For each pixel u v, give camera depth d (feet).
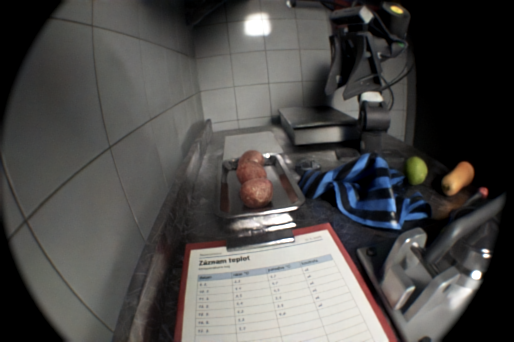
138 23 0.973
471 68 3.324
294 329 0.626
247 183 1.336
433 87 3.564
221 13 2.663
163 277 0.820
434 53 3.238
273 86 3.175
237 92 3.175
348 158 1.867
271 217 1.280
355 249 0.953
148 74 1.175
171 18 1.626
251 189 1.302
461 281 0.523
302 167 1.726
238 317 0.698
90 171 0.611
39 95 0.358
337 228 1.115
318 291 0.767
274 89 3.194
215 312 0.723
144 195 1.031
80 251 0.485
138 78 1.033
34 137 0.353
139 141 1.037
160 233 0.909
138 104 1.040
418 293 0.594
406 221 1.043
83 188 0.562
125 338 0.432
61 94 0.454
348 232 1.071
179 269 0.954
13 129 0.275
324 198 1.394
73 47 0.472
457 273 0.427
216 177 1.688
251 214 1.226
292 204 1.261
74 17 0.431
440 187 1.269
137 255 0.841
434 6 2.734
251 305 0.746
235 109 3.275
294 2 2.543
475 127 3.897
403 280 0.558
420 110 3.773
